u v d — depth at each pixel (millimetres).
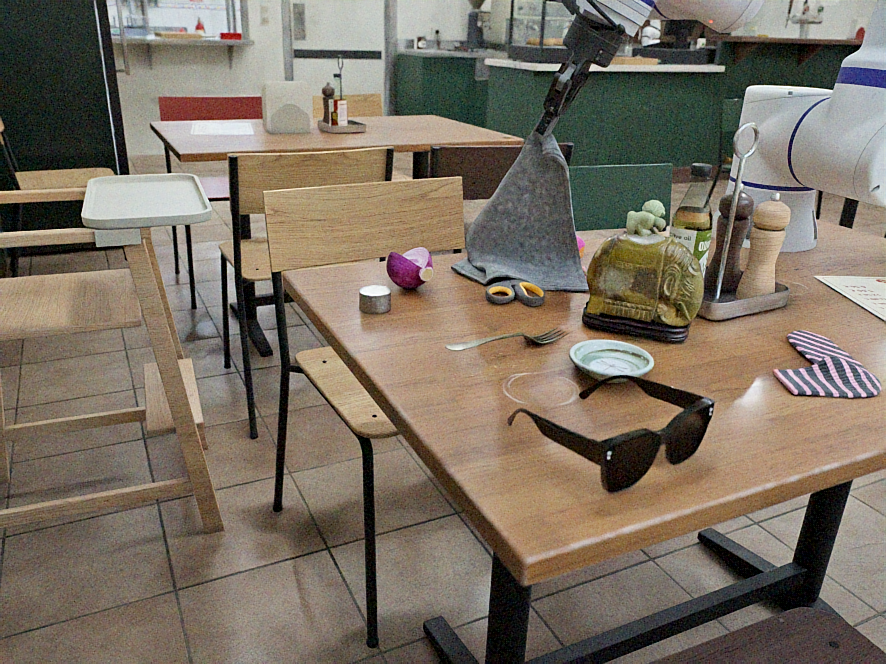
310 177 1965
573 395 808
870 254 1378
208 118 3216
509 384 828
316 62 6762
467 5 7136
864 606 1573
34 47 3312
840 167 1185
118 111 3554
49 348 2645
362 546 1701
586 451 621
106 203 1551
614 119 5425
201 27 11918
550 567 569
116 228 1386
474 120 6950
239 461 2011
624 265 941
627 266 940
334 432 2169
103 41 3421
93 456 2010
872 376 855
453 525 1784
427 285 1133
